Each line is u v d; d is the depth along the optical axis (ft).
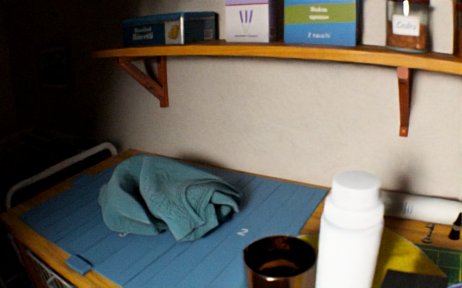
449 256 2.004
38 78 4.565
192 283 1.874
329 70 2.739
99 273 1.882
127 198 2.207
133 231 2.203
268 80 2.984
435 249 2.096
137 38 2.706
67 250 2.045
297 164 3.117
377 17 2.447
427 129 2.547
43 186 5.473
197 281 1.892
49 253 2.002
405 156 2.687
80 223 2.382
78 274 1.854
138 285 1.819
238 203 2.679
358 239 1.188
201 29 2.734
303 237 2.241
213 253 2.149
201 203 2.297
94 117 4.126
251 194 2.888
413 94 2.515
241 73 3.070
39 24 4.219
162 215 2.201
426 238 2.220
